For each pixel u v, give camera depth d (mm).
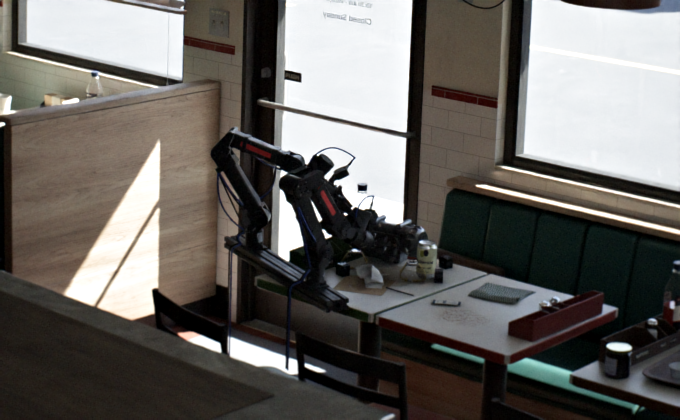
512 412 4429
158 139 7051
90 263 6852
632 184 6048
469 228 6325
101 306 6926
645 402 4688
